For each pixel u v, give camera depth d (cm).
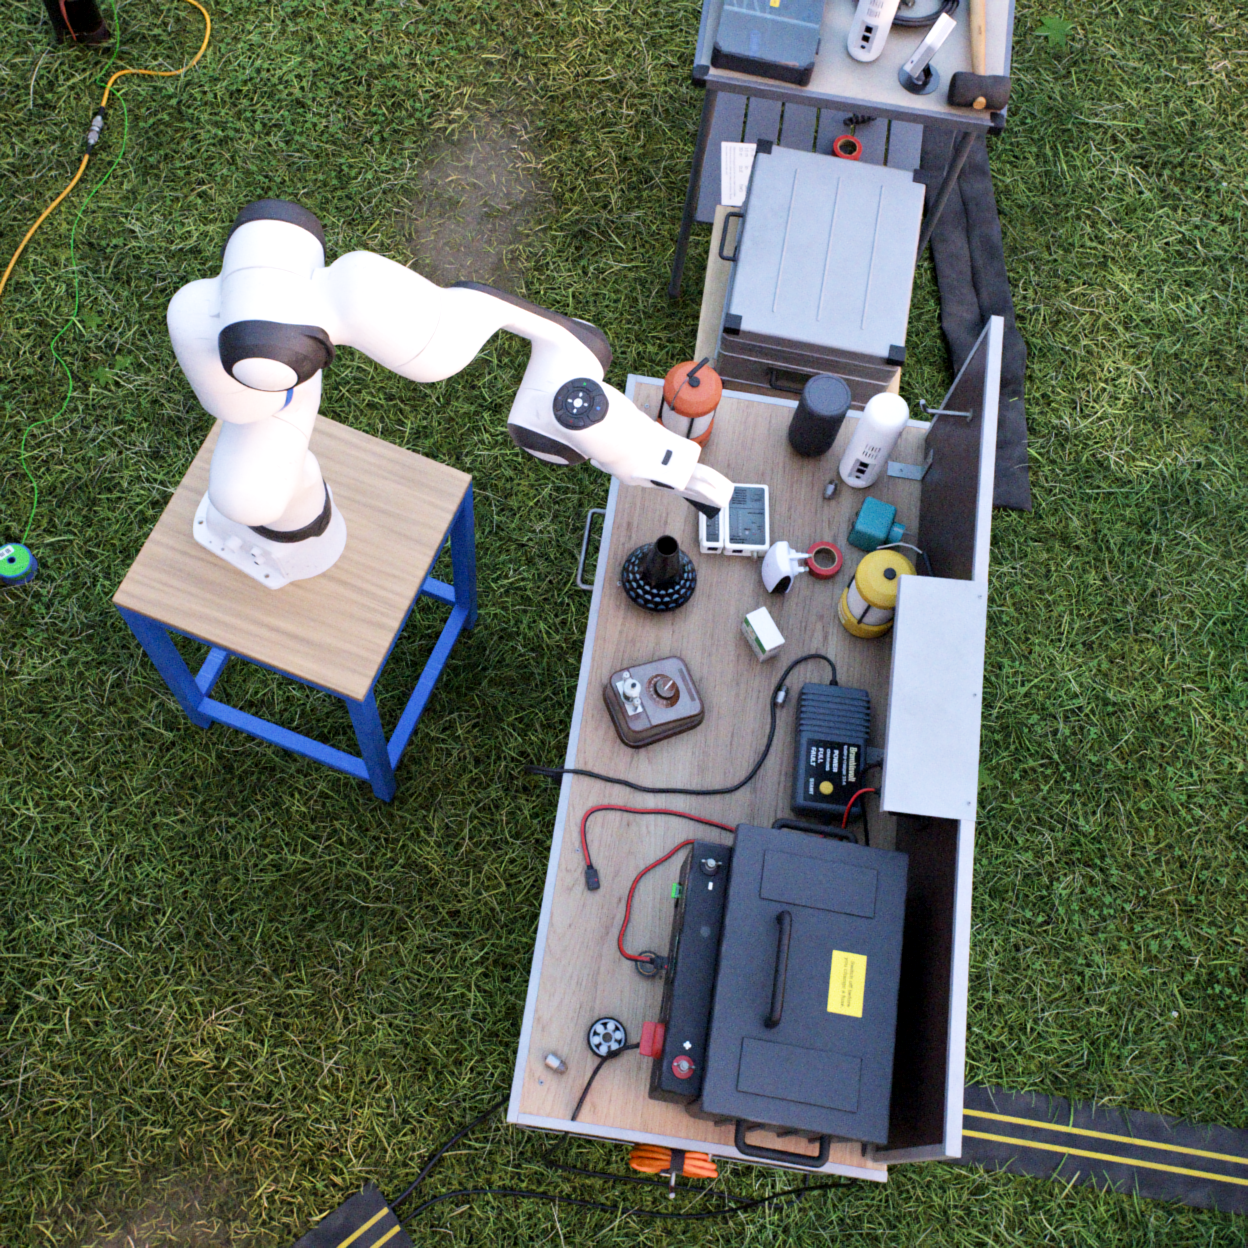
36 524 294.9
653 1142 193.5
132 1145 255.9
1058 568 310.7
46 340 310.4
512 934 274.3
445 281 323.5
